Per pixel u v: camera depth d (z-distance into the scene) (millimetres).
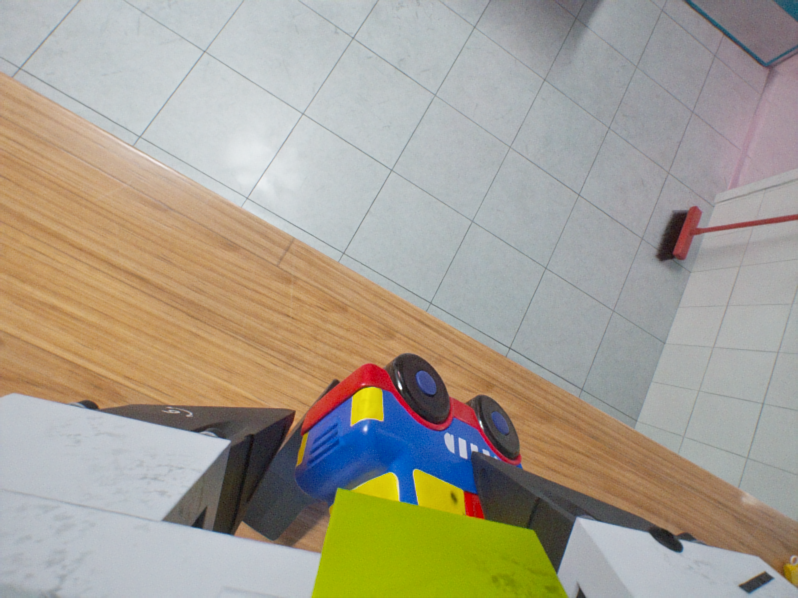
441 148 1361
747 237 1452
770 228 1385
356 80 1300
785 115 1852
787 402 1070
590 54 1572
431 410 129
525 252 1413
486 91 1429
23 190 283
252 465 83
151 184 305
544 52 1513
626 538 65
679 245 1475
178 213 309
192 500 53
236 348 311
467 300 1337
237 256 317
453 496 112
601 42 1593
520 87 1470
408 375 134
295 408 319
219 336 309
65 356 281
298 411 319
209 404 303
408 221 1305
